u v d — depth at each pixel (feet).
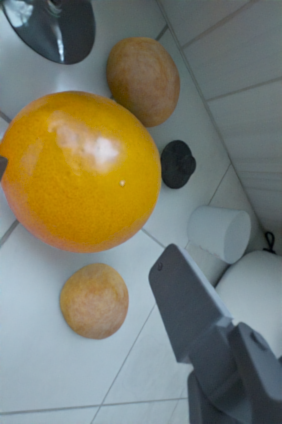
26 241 0.490
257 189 1.087
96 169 0.295
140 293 0.777
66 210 0.298
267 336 0.787
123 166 0.320
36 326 0.545
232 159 0.997
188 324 0.201
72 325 0.504
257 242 1.437
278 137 0.744
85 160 0.289
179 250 0.260
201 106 0.793
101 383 0.738
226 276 1.045
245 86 0.655
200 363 0.179
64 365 0.624
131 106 0.516
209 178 0.920
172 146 0.666
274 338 0.770
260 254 1.114
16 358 0.528
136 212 0.365
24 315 0.520
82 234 0.329
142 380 0.891
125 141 0.325
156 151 0.408
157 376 0.960
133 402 0.887
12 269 0.482
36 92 0.446
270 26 0.495
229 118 0.798
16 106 0.428
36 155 0.277
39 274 0.524
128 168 0.326
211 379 0.167
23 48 0.417
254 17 0.498
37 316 0.542
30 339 0.542
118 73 0.471
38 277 0.524
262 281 0.929
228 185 1.037
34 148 0.277
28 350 0.544
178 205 0.819
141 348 0.844
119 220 0.345
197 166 0.849
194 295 0.210
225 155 0.966
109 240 0.368
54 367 0.604
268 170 0.918
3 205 0.447
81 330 0.506
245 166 0.985
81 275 0.533
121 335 0.756
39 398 0.592
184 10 0.572
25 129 0.280
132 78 0.464
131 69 0.456
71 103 0.296
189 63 0.699
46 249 0.523
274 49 0.529
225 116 0.801
